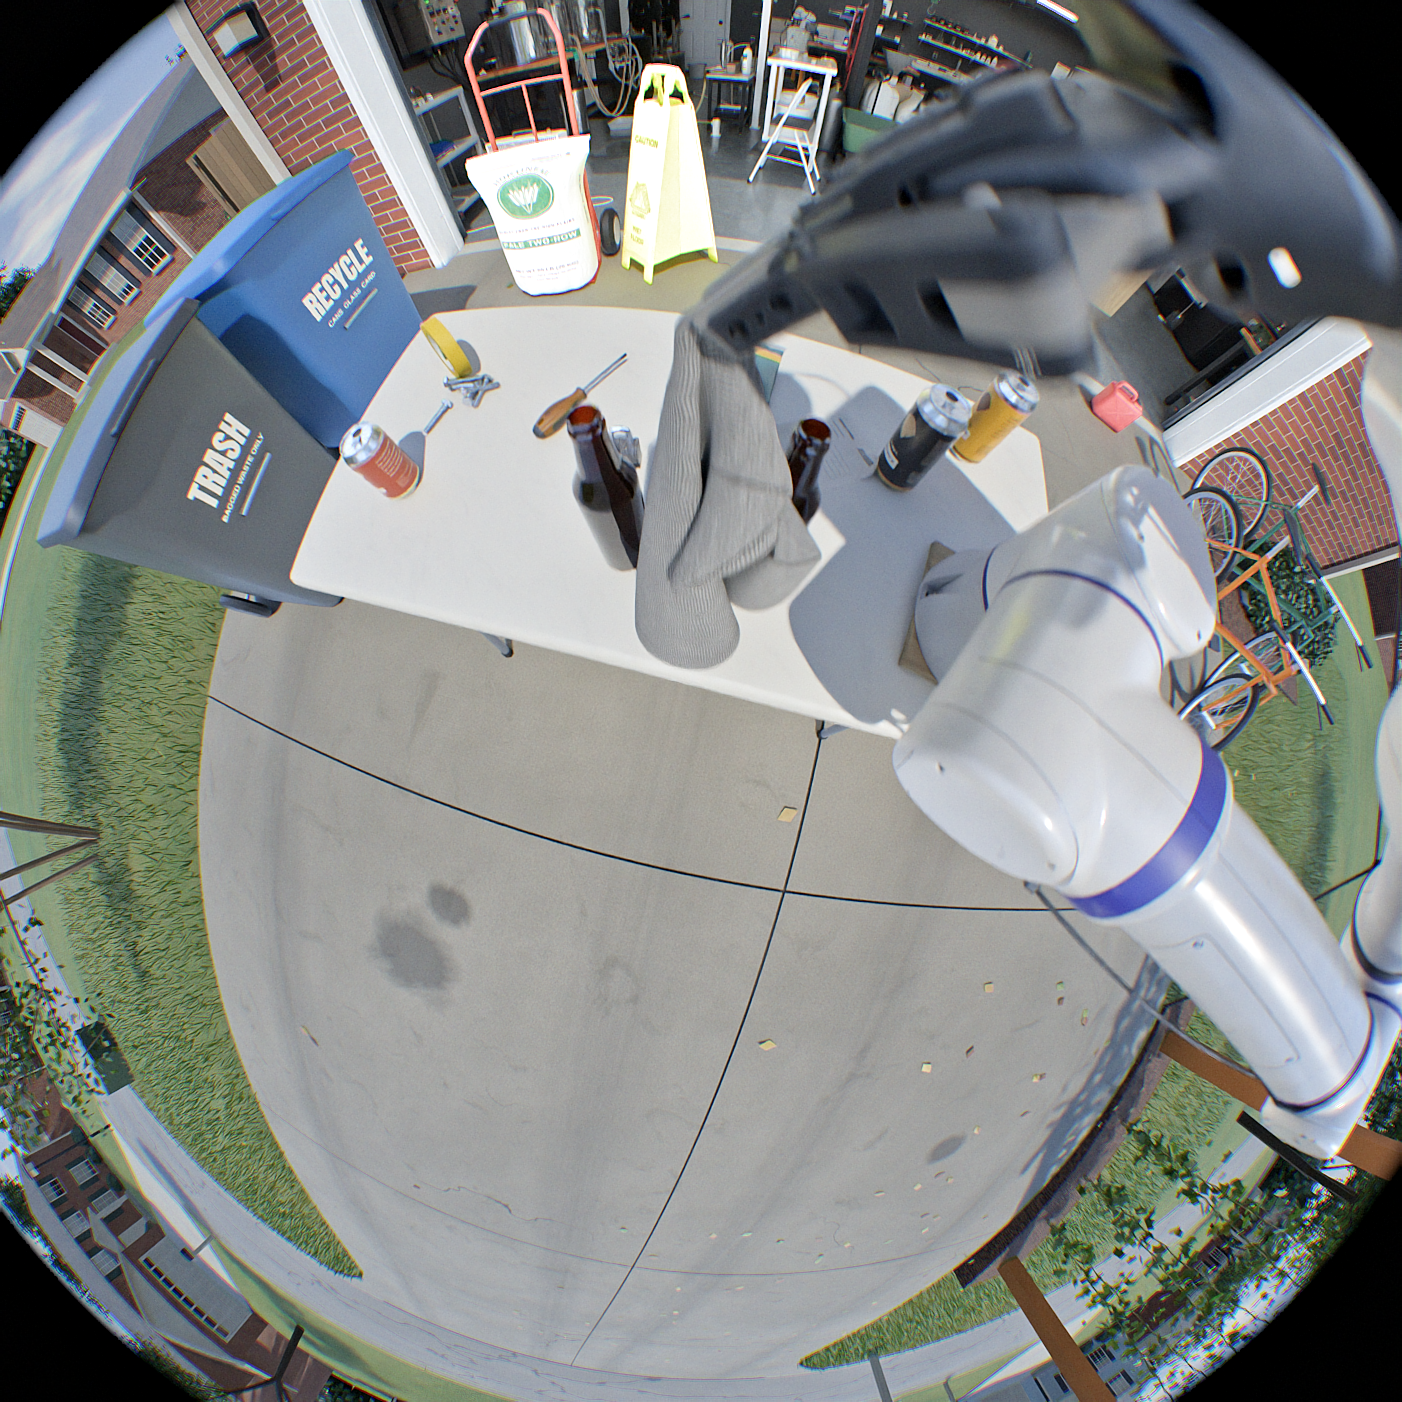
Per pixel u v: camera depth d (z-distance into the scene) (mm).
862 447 486
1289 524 456
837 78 996
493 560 472
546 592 467
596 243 1278
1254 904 90
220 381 470
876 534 473
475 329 517
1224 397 796
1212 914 110
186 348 334
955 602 384
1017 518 479
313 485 929
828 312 62
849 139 1183
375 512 482
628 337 508
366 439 367
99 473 250
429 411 499
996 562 322
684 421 139
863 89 1100
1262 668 650
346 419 1062
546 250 1118
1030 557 249
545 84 898
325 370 792
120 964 1126
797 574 238
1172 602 160
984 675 218
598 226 1243
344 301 700
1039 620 206
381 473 412
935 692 260
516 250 1101
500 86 852
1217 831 112
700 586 245
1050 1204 871
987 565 338
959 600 378
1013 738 183
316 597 1093
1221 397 817
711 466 153
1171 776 136
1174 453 1287
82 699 1214
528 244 1077
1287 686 1183
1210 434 980
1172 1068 993
